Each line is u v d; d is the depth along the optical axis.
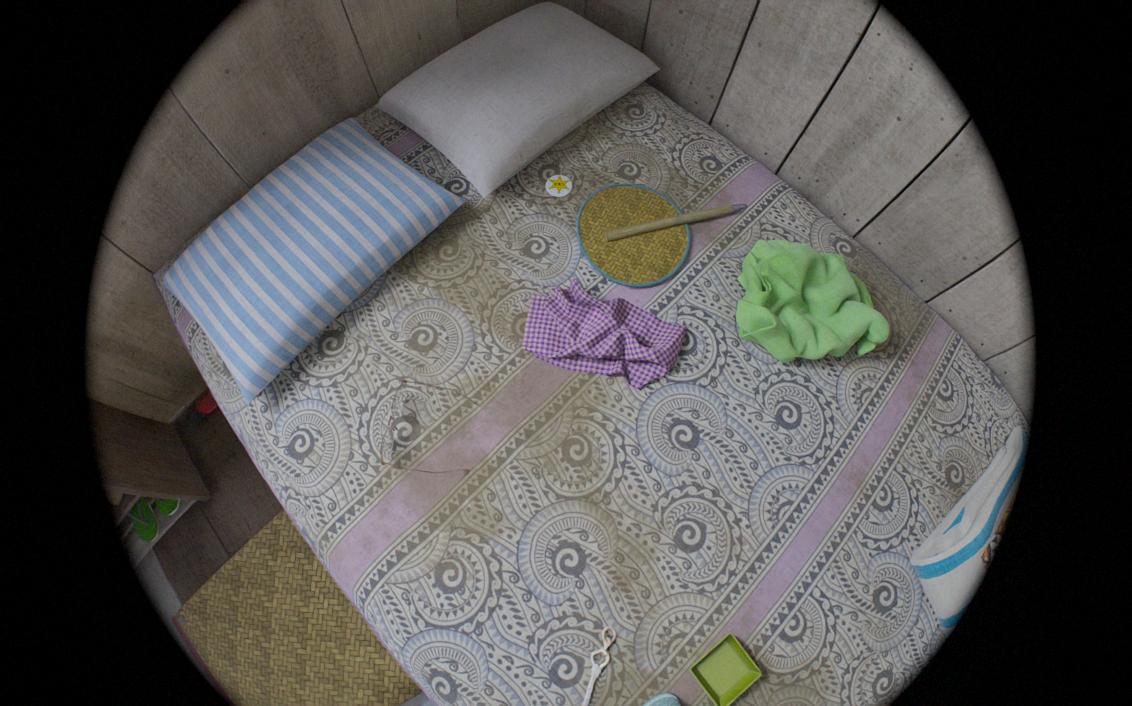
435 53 1.034
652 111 0.951
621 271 0.800
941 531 0.634
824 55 0.686
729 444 0.708
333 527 0.653
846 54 0.653
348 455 0.690
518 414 0.715
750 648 0.604
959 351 0.771
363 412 0.713
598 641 0.608
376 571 0.631
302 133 0.930
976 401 0.740
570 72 0.834
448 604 0.620
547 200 0.861
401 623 0.609
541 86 0.814
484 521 0.660
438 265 0.805
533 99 0.805
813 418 0.725
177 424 1.216
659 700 0.565
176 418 1.222
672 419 0.718
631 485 0.684
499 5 1.052
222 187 0.868
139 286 0.847
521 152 0.812
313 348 0.747
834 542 0.657
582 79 0.840
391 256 0.755
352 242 0.708
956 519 0.632
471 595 0.623
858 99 0.699
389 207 0.734
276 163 0.933
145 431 1.054
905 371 0.759
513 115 0.794
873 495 0.681
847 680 0.580
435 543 0.650
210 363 0.739
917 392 0.744
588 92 0.849
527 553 0.648
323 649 1.030
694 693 0.583
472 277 0.801
